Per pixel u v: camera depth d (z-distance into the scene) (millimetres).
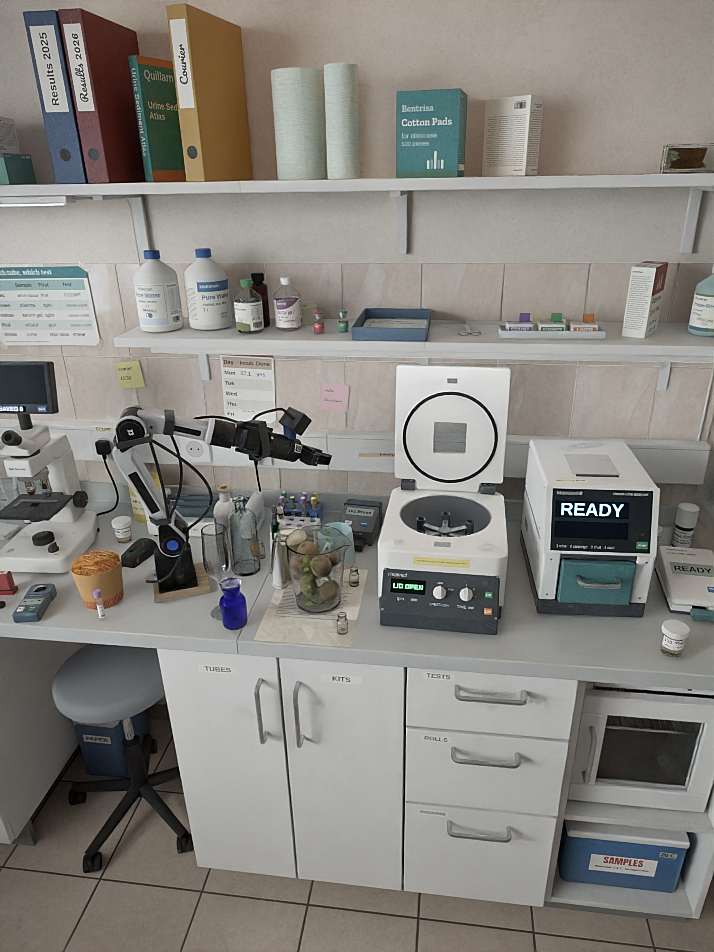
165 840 1961
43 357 1850
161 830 1991
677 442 1699
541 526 1426
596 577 1389
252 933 1716
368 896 1799
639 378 1660
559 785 1479
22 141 1620
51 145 1384
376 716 1463
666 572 1509
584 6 1363
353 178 1385
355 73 1312
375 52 1445
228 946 1689
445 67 1440
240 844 1712
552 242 1560
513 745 1447
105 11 1479
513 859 1601
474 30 1405
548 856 1581
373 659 1371
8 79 1565
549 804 1508
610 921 1729
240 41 1451
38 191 1420
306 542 1491
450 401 1578
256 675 1458
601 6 1359
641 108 1425
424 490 1664
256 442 1458
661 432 1711
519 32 1396
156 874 1866
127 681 1779
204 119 1345
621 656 1335
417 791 1546
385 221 1589
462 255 1599
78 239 1704
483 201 1542
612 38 1379
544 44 1399
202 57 1315
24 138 1616
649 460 1708
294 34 1451
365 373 1747
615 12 1360
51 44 1304
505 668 1336
